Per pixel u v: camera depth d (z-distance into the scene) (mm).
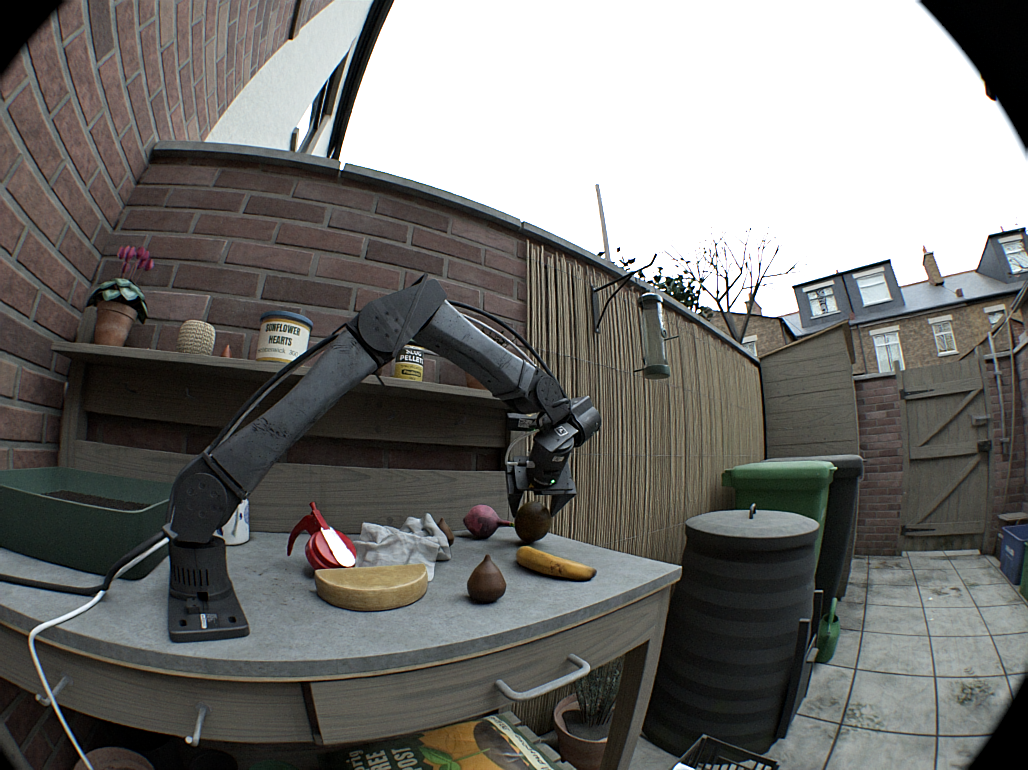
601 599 358
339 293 715
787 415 1880
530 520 610
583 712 739
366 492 658
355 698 214
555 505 619
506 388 475
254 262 614
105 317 346
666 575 427
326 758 449
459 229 895
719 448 1537
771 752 486
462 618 313
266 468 282
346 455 694
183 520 222
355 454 704
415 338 435
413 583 341
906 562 1309
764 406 2118
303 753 467
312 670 199
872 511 1847
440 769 423
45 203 162
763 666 610
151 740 257
